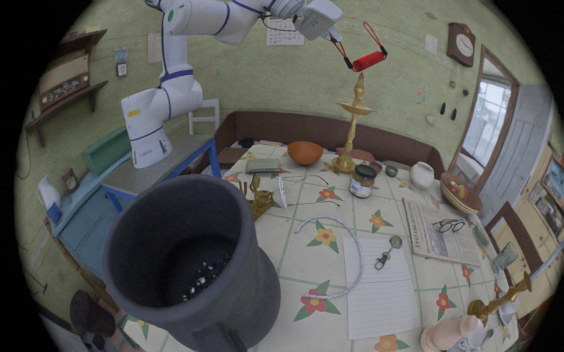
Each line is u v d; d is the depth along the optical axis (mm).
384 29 706
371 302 239
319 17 222
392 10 562
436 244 322
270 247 326
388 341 179
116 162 614
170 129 1288
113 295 58
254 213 360
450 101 872
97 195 476
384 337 186
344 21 750
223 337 84
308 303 243
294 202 430
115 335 403
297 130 1383
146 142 458
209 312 80
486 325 122
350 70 1012
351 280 275
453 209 443
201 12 159
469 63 512
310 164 583
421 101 986
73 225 314
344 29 797
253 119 1386
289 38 920
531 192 492
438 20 442
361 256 310
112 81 499
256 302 151
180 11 128
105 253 79
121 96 638
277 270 289
